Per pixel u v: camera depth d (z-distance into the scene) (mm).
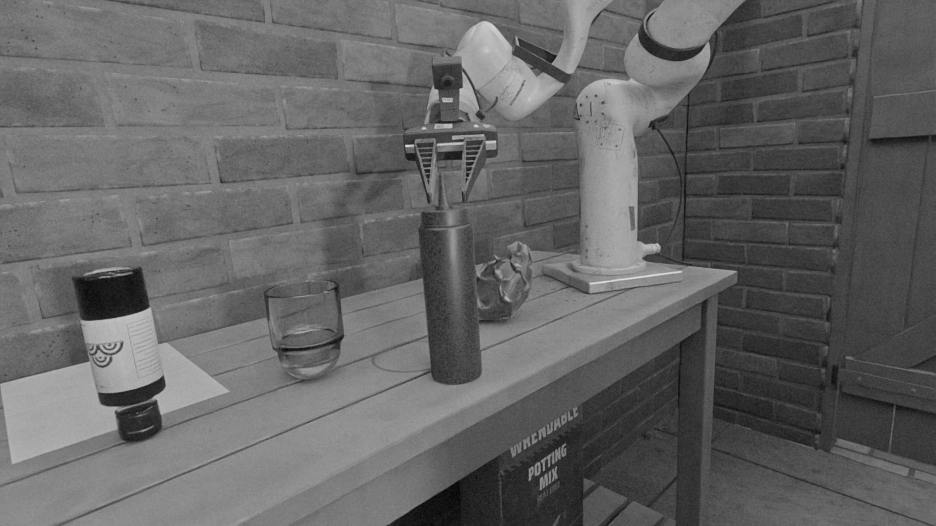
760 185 1615
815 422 1630
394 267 964
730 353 1781
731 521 1348
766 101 1561
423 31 947
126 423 423
